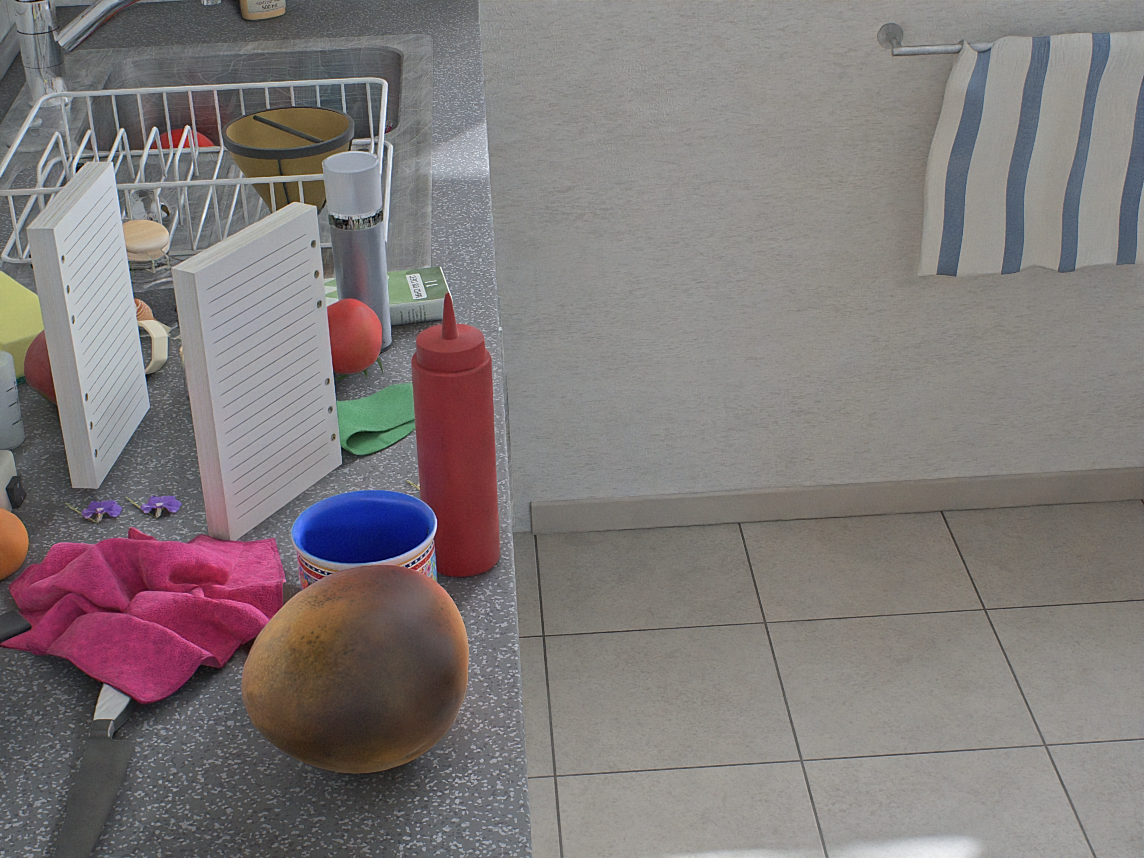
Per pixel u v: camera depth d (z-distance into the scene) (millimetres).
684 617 2932
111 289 1525
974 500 3174
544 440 3087
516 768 1188
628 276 2961
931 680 2773
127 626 1281
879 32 2799
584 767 2622
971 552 3069
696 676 2798
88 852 1122
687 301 2987
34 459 1552
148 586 1345
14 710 1256
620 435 3092
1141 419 3137
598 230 2922
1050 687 2749
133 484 1512
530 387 3041
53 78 2292
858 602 2954
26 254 1895
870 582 3002
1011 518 3156
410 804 1160
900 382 3078
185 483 1511
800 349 3039
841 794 2556
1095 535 3103
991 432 3131
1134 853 2438
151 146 2450
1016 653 2825
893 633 2879
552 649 2868
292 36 2548
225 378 1380
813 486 3151
